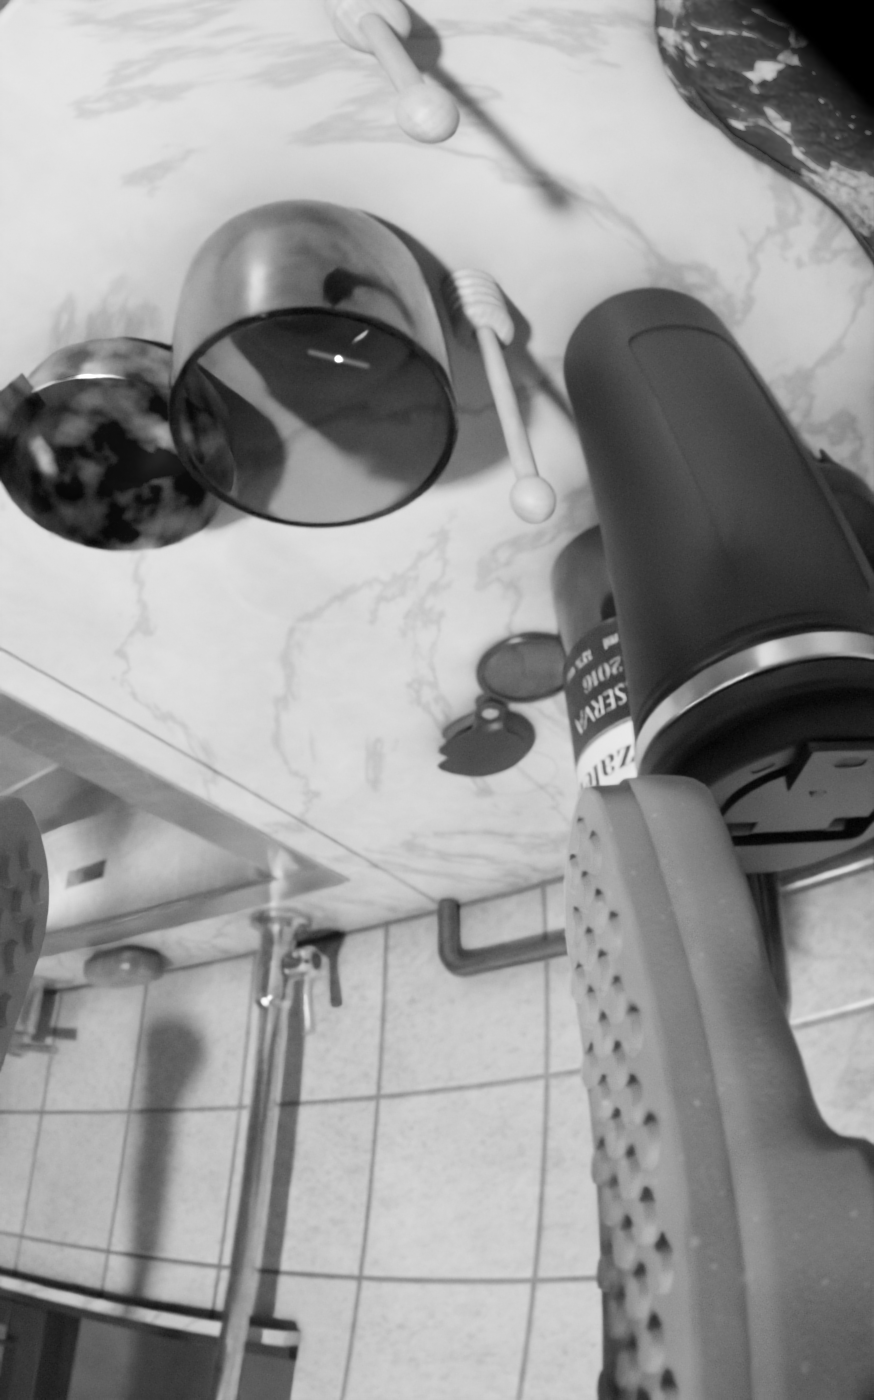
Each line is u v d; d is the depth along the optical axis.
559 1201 0.508
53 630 0.458
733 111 0.150
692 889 0.051
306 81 0.200
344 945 0.769
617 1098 0.051
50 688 0.505
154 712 0.511
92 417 0.328
